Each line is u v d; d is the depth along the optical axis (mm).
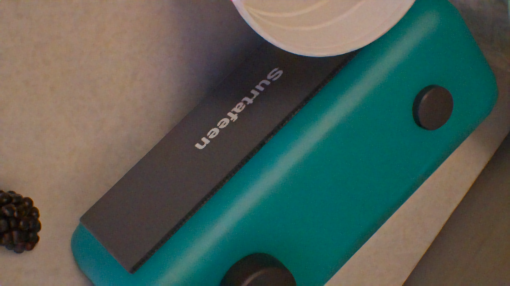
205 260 366
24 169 406
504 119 523
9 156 401
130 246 375
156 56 419
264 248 375
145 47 415
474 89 401
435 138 399
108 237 387
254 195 369
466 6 431
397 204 402
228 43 433
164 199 384
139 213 386
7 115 395
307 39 328
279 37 318
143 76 419
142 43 414
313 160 375
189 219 370
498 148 540
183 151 399
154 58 419
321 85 381
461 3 433
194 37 424
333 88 379
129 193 399
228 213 367
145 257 366
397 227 510
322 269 391
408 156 395
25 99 397
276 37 316
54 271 426
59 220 420
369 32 333
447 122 400
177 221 370
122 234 383
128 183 405
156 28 415
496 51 434
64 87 403
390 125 386
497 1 411
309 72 389
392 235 510
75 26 398
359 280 508
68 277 430
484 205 527
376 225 400
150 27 414
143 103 422
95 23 402
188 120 412
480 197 532
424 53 384
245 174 372
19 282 419
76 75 404
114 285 371
